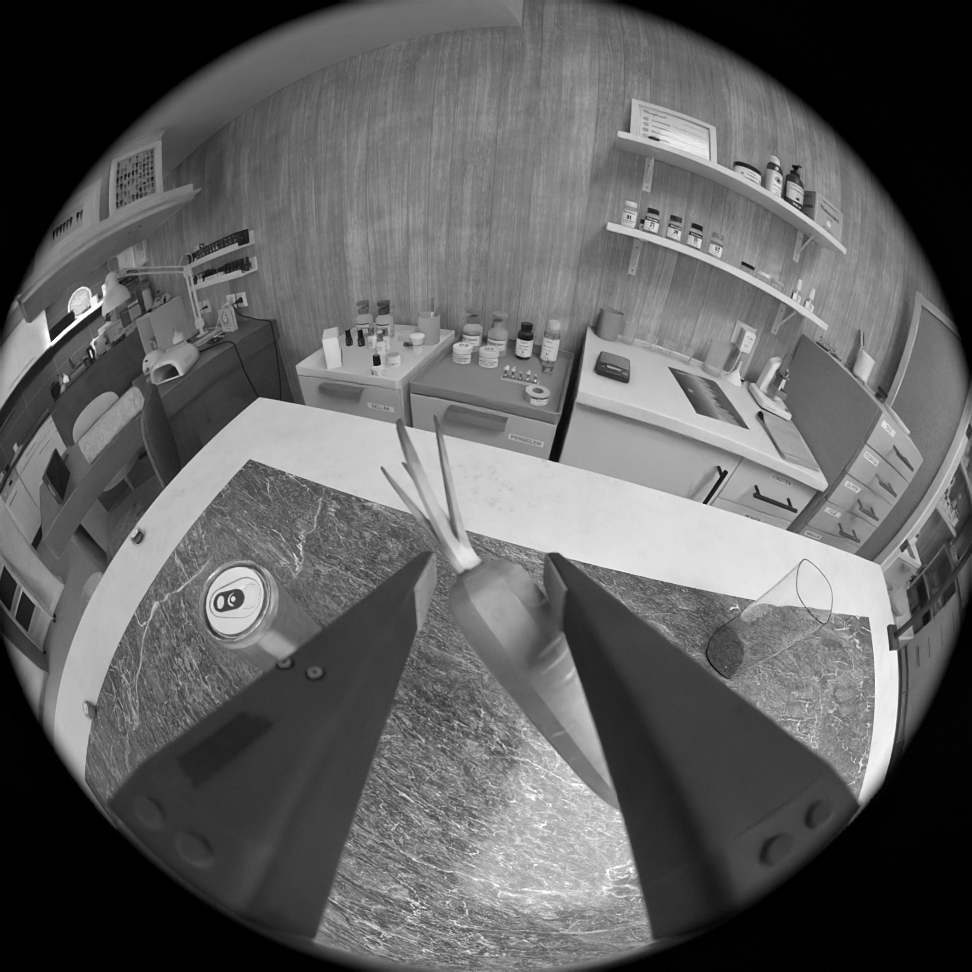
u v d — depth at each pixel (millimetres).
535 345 963
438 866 126
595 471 766
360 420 504
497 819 164
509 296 952
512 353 962
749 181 329
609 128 454
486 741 216
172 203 436
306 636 182
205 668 216
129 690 156
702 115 280
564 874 117
